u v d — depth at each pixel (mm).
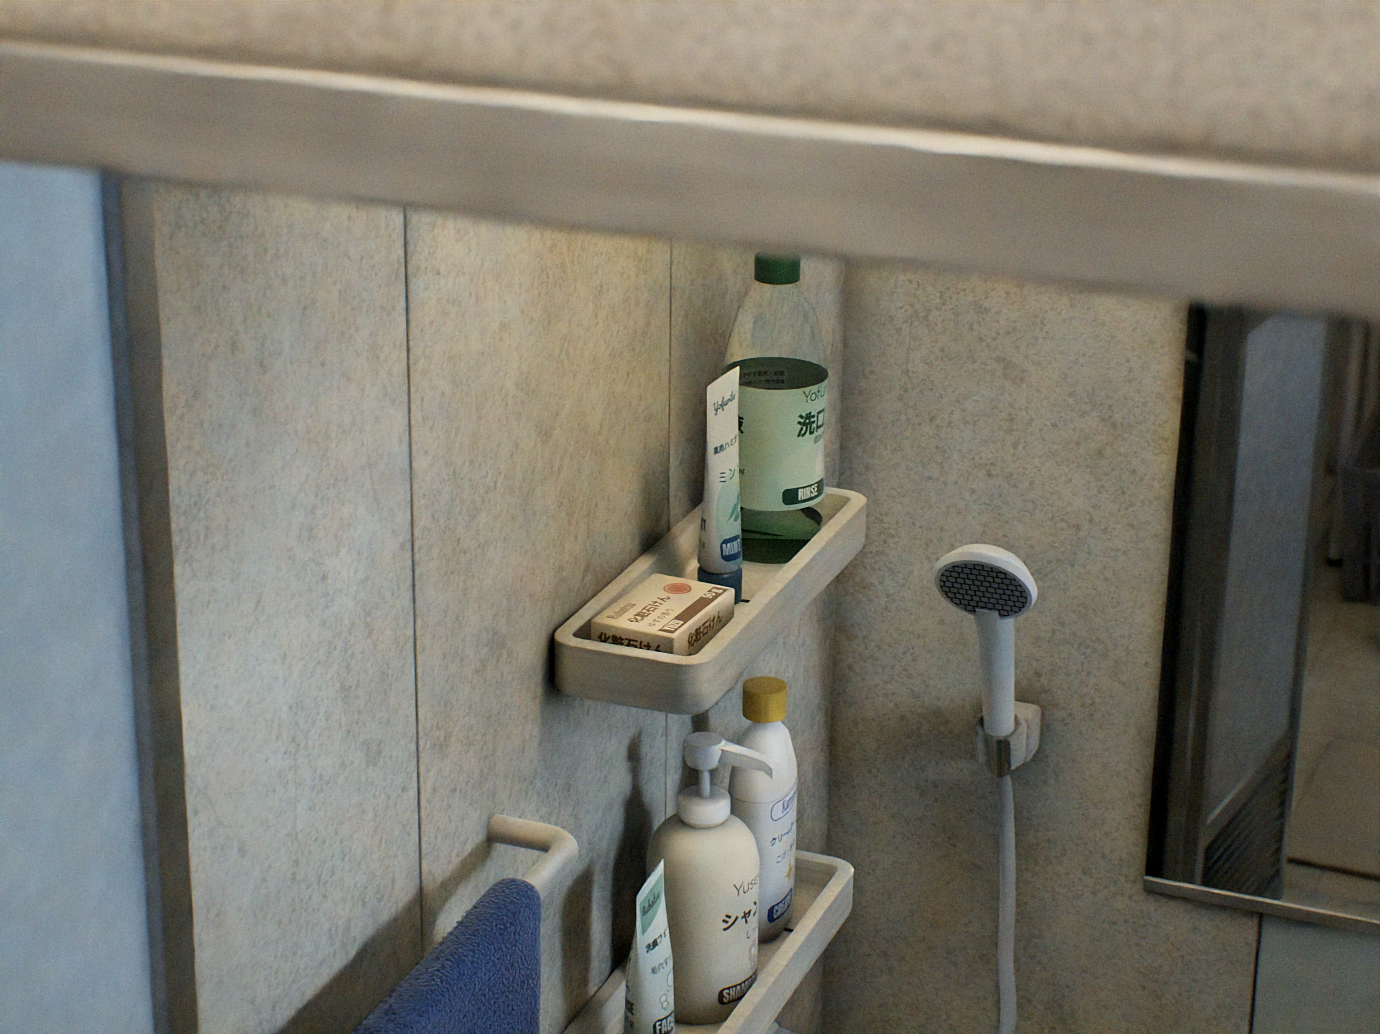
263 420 1464
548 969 1949
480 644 1763
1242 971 2429
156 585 1155
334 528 1556
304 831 1574
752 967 2059
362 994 1675
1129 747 2399
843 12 499
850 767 2507
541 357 1788
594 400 1881
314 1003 1617
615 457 1930
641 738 2056
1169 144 485
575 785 1947
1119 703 2389
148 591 1147
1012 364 2325
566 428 1843
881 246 501
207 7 547
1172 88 482
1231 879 2398
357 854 1641
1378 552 2256
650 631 1851
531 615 1832
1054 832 2452
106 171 557
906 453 2387
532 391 1783
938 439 2372
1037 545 2370
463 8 526
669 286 1980
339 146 535
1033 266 492
